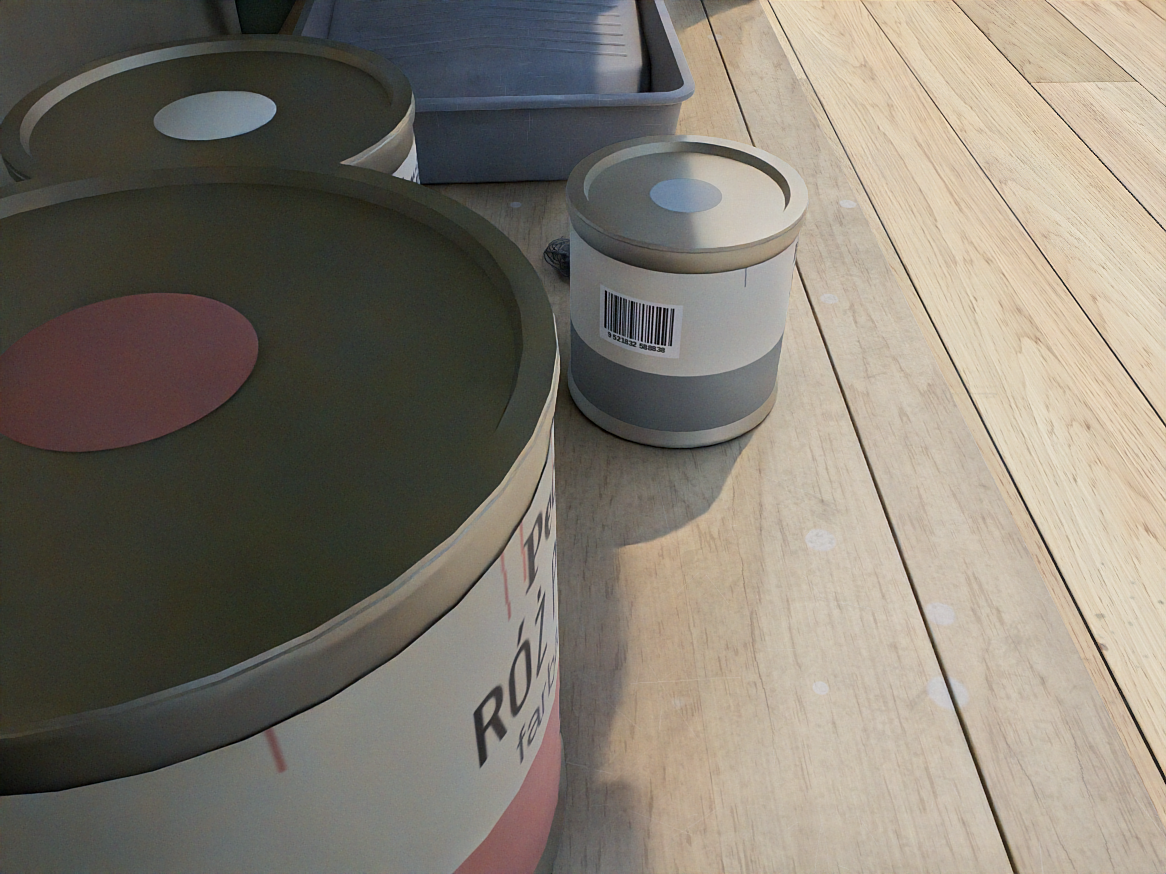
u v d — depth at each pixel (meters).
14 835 0.178
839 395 0.524
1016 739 0.372
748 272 0.434
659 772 0.362
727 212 0.450
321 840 0.209
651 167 0.483
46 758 0.165
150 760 0.172
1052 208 0.984
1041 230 0.952
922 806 0.352
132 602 0.180
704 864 0.337
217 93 0.436
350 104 0.428
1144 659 0.582
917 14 1.397
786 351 0.553
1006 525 0.454
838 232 0.650
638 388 0.474
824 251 0.632
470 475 0.198
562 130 0.671
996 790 0.357
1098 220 0.967
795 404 0.519
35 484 0.203
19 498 0.200
